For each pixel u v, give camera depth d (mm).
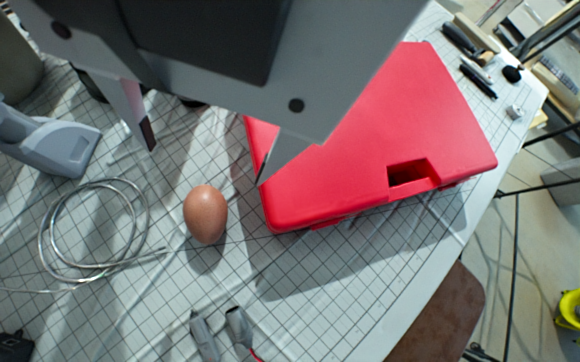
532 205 1545
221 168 310
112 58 64
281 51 58
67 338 216
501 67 507
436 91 306
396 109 280
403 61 315
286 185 227
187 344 236
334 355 255
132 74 69
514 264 1125
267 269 278
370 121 267
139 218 273
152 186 288
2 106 178
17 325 211
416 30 489
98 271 245
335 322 268
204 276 264
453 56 481
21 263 231
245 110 80
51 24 53
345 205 229
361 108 271
